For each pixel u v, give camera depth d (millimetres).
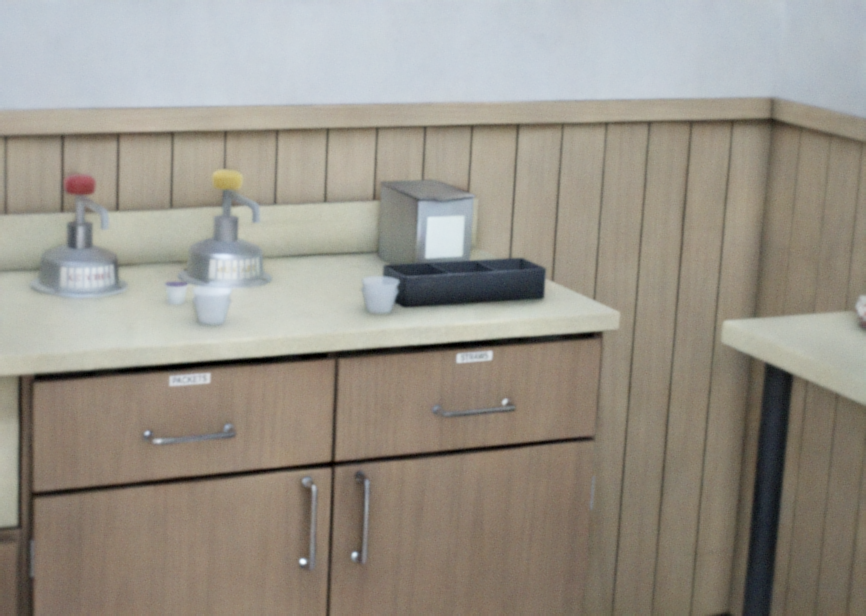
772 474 3002
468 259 3309
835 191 3615
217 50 3259
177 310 2966
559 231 3622
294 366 2885
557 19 3526
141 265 3251
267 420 2886
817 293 3681
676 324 3786
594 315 3079
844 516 3648
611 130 3621
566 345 3085
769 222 3804
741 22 3700
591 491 3167
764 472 3004
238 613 2935
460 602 3105
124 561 2834
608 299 3704
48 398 2730
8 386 2719
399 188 3313
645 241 3710
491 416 3054
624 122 3630
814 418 3712
